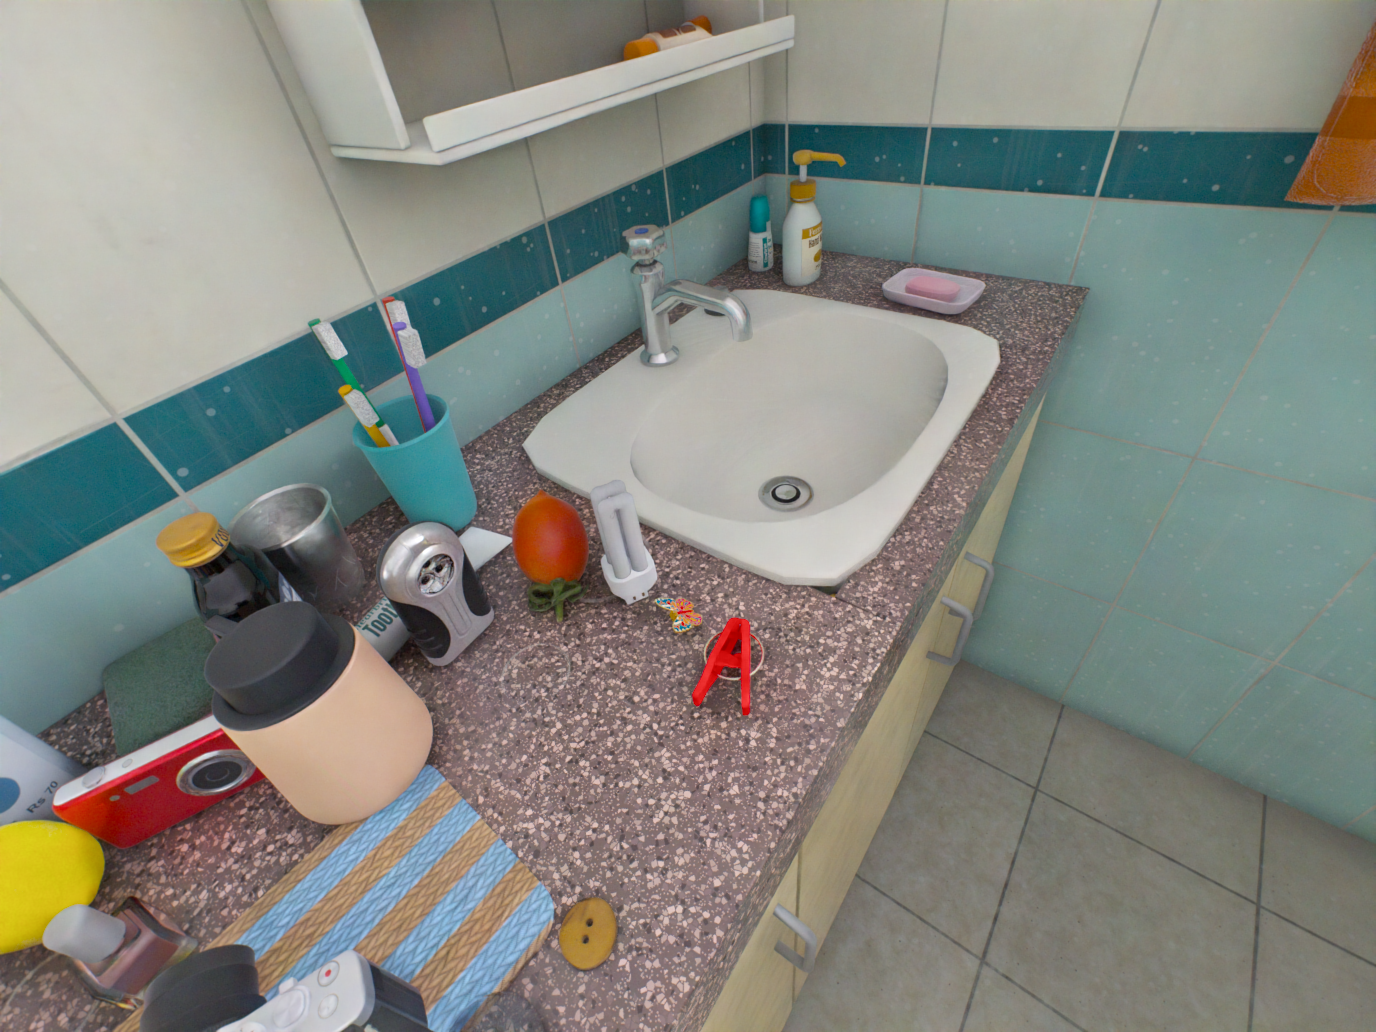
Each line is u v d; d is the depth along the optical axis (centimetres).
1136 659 102.6
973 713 119.0
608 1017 27.9
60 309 37.2
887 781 85.5
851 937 94.5
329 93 41.6
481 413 65.0
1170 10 58.7
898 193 82.6
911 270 81.1
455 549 40.6
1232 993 85.3
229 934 31.9
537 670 42.5
